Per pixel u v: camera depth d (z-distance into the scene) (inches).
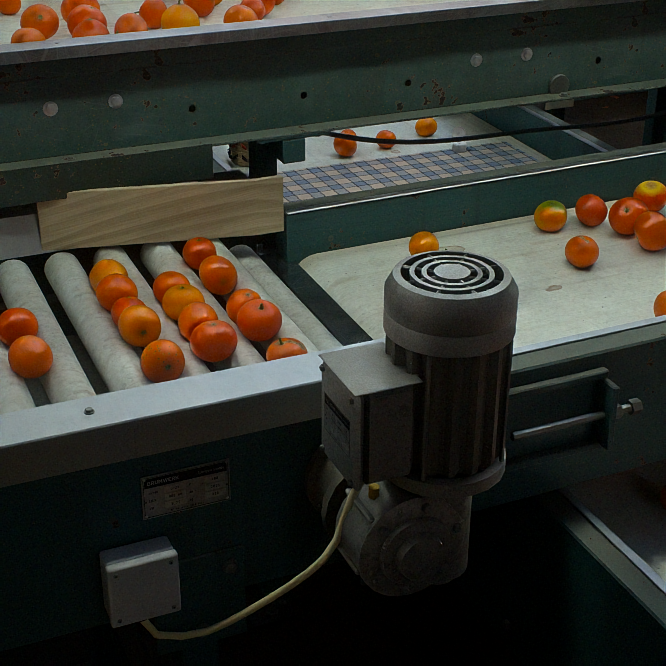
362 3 88.77
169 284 70.43
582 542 66.72
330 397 54.44
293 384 59.34
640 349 67.12
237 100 78.59
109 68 74.43
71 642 101.76
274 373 60.28
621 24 87.78
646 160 88.76
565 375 65.73
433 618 104.65
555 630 71.03
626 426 69.23
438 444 54.42
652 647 62.10
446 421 53.78
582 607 67.76
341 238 81.31
